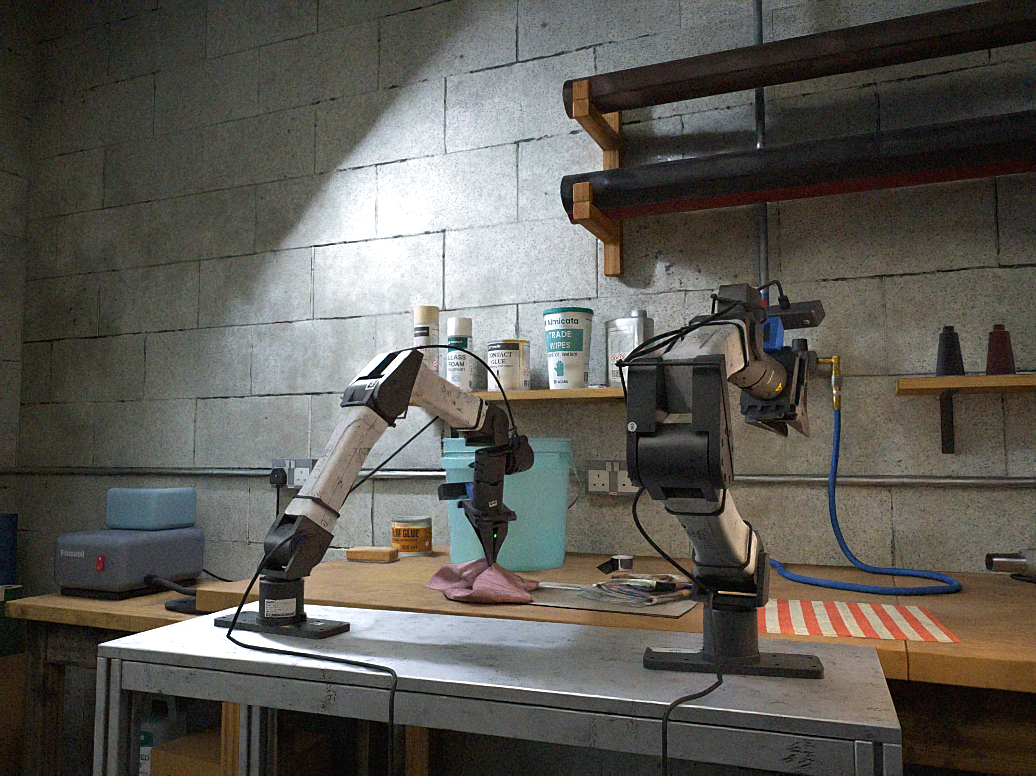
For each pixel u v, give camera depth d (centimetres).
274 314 252.5
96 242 285.8
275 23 260.6
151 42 281.9
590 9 218.0
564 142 218.3
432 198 233.1
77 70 295.9
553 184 218.7
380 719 92.5
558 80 220.3
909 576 167.2
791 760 77.7
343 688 94.3
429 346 141.2
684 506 81.7
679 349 83.5
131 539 220.0
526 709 86.8
